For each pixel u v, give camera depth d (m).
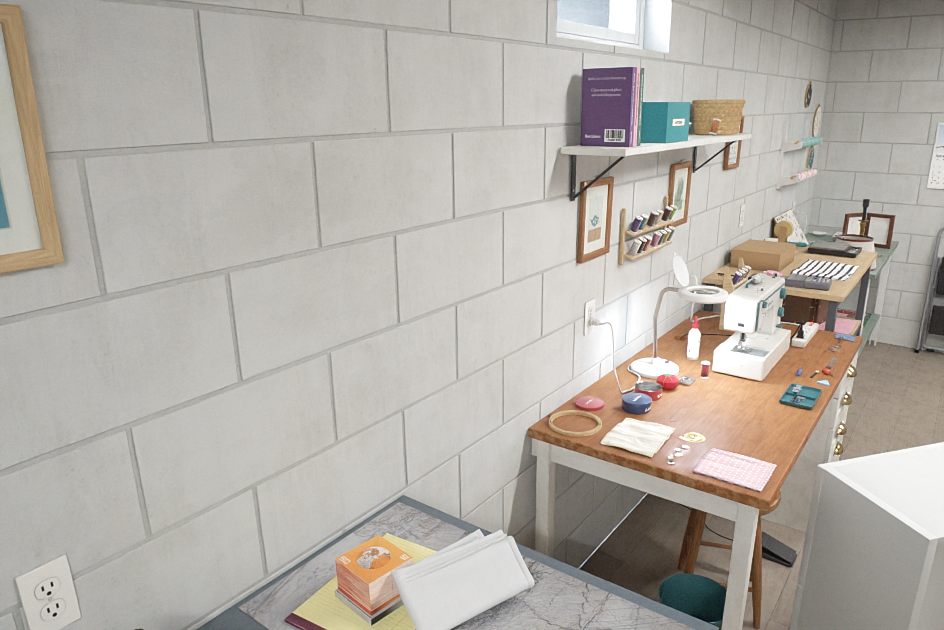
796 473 2.710
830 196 4.886
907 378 4.268
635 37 2.414
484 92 1.596
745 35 3.080
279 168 1.171
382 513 1.522
